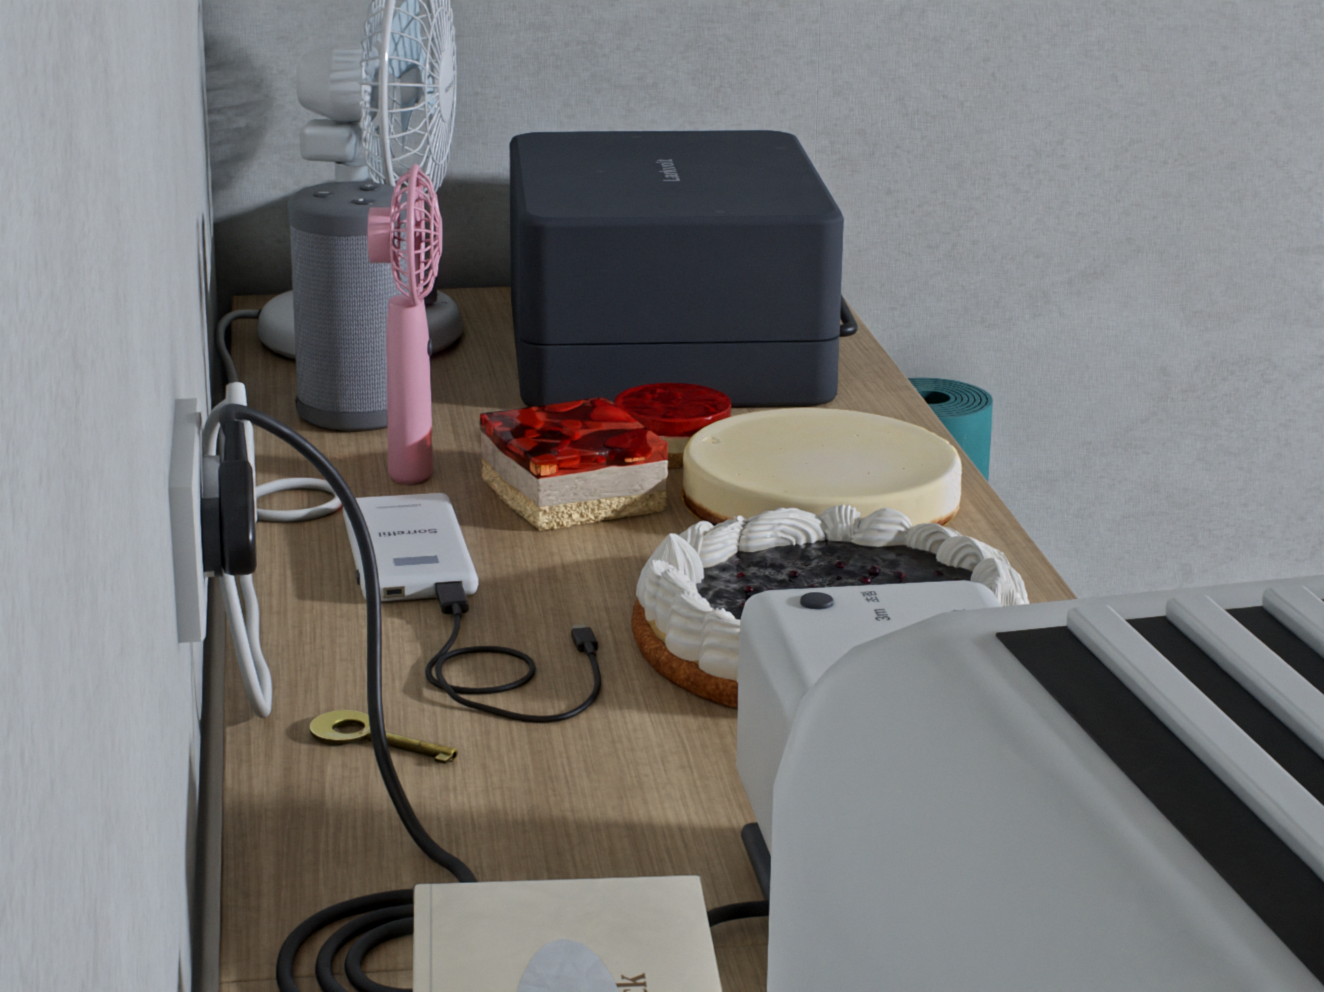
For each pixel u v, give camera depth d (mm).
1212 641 202
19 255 506
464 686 1357
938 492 1570
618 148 1934
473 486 1642
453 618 1442
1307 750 187
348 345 1710
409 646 1405
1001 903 176
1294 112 2147
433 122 1955
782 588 1424
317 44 1997
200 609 1106
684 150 1930
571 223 1733
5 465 464
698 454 1611
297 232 1699
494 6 2008
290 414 1771
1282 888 168
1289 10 2113
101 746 658
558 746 1291
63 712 556
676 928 955
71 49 661
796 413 1690
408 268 1561
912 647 210
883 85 2082
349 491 1223
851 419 1681
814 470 1589
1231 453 2255
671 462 1675
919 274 2147
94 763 633
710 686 1336
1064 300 2176
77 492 619
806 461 1604
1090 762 187
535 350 1766
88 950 591
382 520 1540
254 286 2060
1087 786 184
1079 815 181
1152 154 2140
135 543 840
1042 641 205
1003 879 178
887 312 2155
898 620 1095
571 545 1548
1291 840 173
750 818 1221
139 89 991
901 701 202
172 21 1359
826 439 1644
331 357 1715
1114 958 165
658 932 952
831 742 205
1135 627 208
